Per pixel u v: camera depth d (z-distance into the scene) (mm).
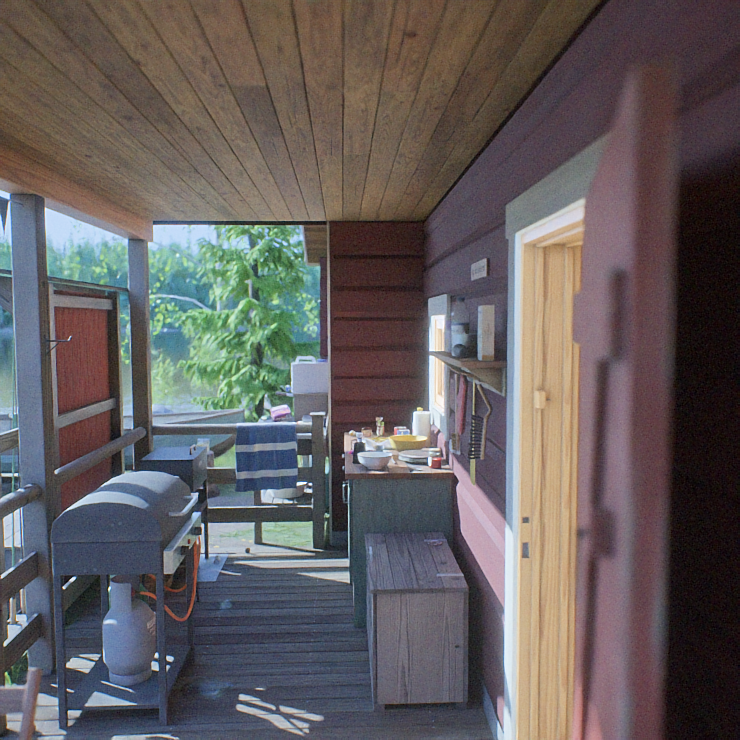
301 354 10848
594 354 983
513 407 2621
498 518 2982
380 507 4167
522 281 2552
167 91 2441
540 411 2574
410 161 3523
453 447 3699
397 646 3281
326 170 3724
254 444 5591
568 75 2029
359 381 5691
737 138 1166
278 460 5613
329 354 5663
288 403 10677
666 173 750
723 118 1208
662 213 753
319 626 4244
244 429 5596
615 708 855
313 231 8300
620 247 863
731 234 1216
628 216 788
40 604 3628
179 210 5035
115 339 5401
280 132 2974
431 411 5052
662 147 749
